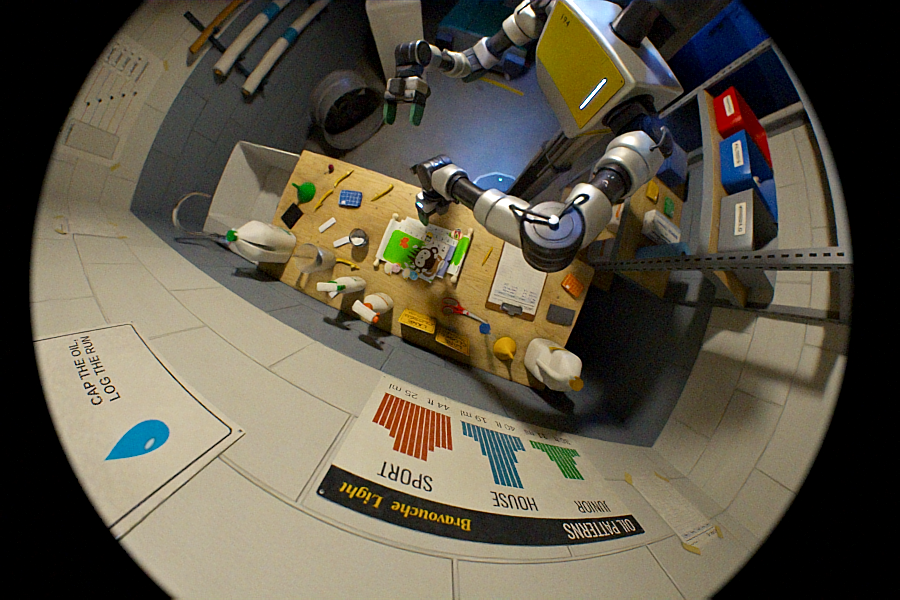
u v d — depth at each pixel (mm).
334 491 205
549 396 868
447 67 492
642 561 137
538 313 886
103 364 108
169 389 181
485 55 500
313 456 244
